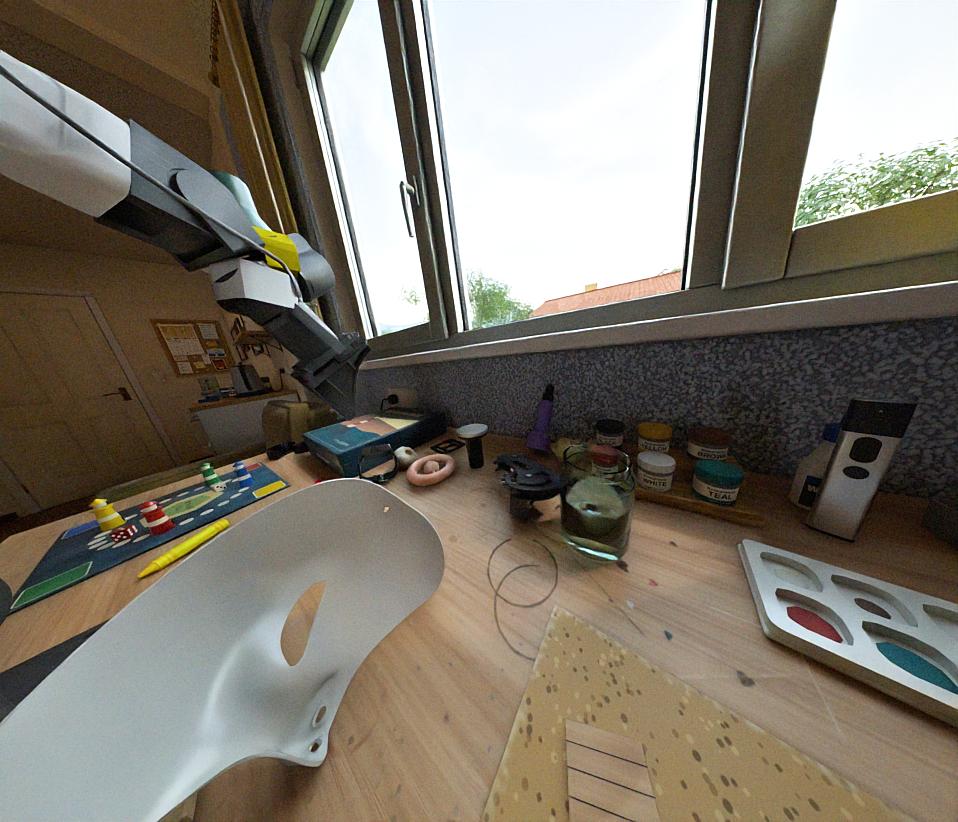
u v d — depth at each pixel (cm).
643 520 23.9
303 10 59.9
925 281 22.9
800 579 15.9
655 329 28.1
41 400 182.9
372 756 10.9
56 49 78.5
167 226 16.5
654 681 12.2
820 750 9.6
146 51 85.1
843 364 23.5
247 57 65.7
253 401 134.9
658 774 9.5
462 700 12.6
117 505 39.5
